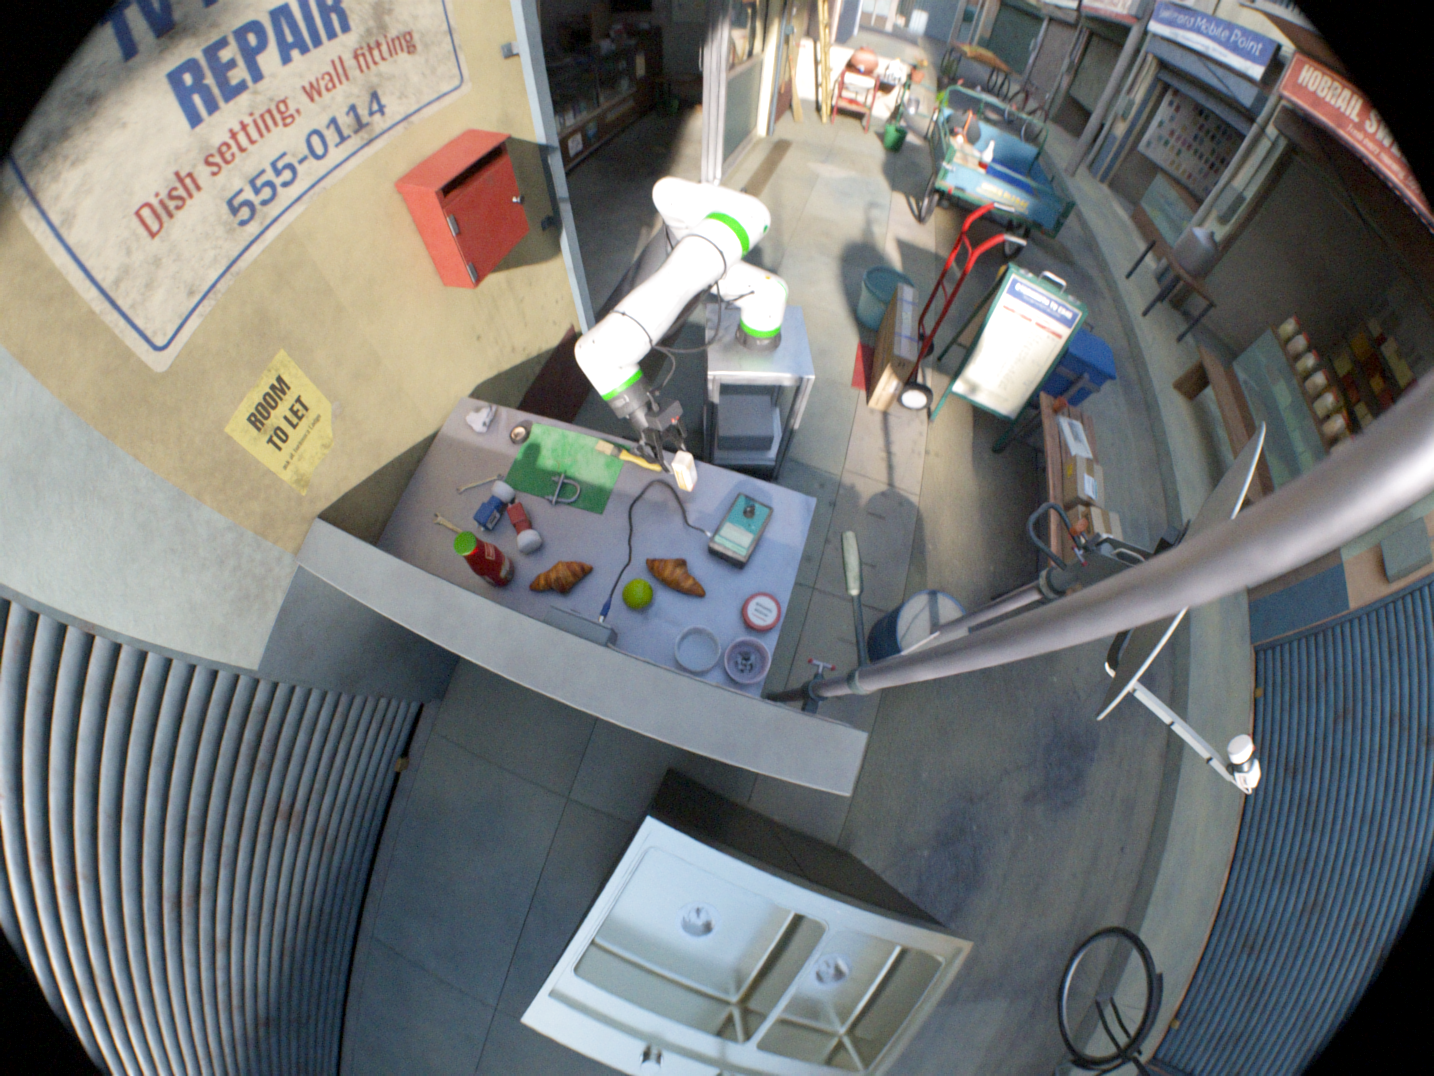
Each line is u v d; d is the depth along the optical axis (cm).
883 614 187.7
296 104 37.4
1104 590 20.2
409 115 63.0
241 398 59.1
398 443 111.0
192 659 60.1
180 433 47.3
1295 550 8.4
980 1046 110.6
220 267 42.9
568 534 113.7
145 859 38.1
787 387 227.5
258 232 47.0
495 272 122.0
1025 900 140.3
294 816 97.6
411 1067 99.2
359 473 99.7
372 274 79.5
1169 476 212.8
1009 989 122.6
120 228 19.5
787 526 115.8
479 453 121.7
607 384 92.4
